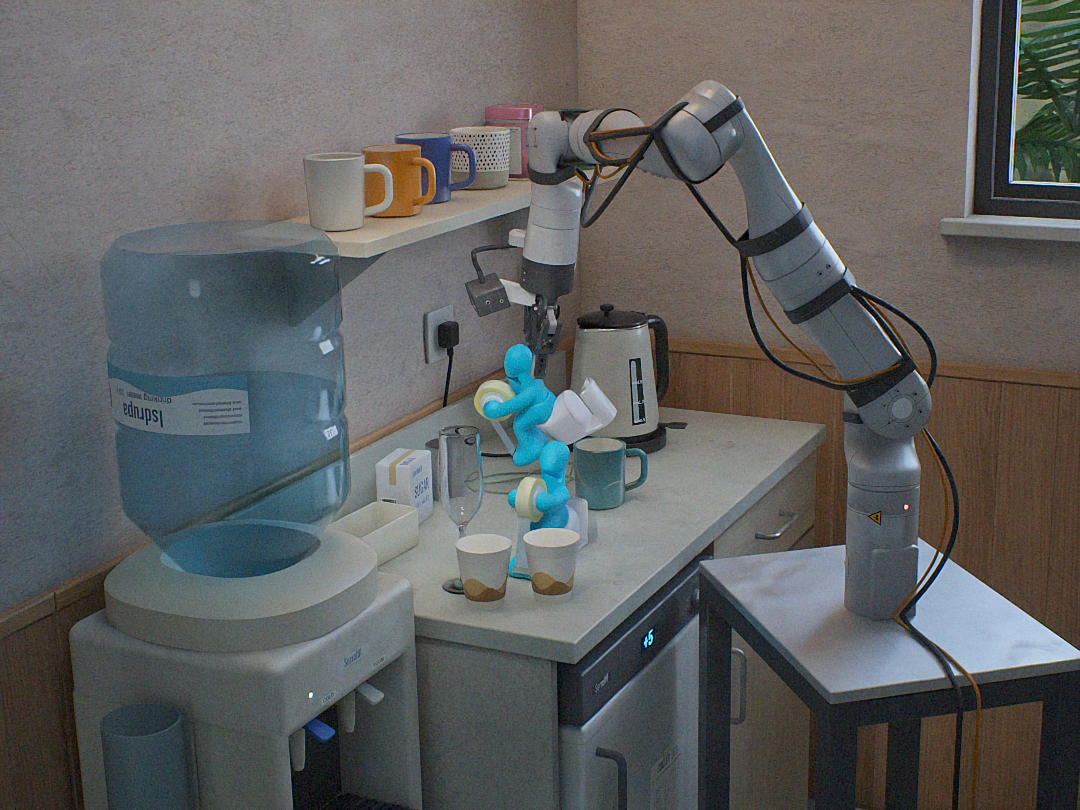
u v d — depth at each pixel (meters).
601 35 3.107
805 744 3.099
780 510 2.807
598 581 2.248
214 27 2.156
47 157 1.907
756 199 2.029
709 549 2.529
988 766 3.112
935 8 2.829
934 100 2.868
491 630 2.101
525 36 2.940
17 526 1.922
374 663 2.018
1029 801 3.093
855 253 2.995
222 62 2.178
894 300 2.985
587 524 2.382
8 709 1.924
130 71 2.019
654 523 2.469
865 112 2.925
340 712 2.064
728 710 2.417
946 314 2.949
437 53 2.672
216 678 1.866
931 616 2.172
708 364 3.164
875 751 3.209
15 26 1.841
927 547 2.420
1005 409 2.935
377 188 2.321
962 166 2.874
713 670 2.394
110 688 1.943
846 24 2.902
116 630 1.936
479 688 2.136
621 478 2.531
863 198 2.964
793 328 3.081
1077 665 2.037
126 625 1.922
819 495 3.130
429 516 2.519
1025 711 3.054
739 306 3.118
